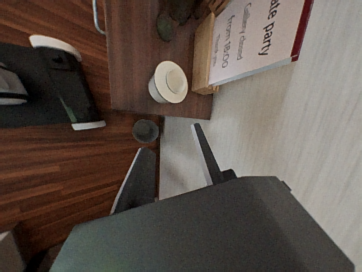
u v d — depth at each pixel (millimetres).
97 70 797
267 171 341
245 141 396
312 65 251
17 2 544
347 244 224
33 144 673
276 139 317
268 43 204
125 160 1077
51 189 769
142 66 272
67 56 574
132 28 241
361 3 198
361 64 201
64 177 802
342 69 218
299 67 269
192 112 432
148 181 82
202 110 472
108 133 930
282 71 297
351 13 207
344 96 218
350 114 214
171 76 233
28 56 515
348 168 219
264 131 342
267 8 201
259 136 355
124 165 1081
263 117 342
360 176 208
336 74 225
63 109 626
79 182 868
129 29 238
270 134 329
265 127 339
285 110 296
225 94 458
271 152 329
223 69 293
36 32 597
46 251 802
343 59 217
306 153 267
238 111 412
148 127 1162
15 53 491
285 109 296
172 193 1012
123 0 221
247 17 231
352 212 218
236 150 428
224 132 473
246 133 391
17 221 693
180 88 255
